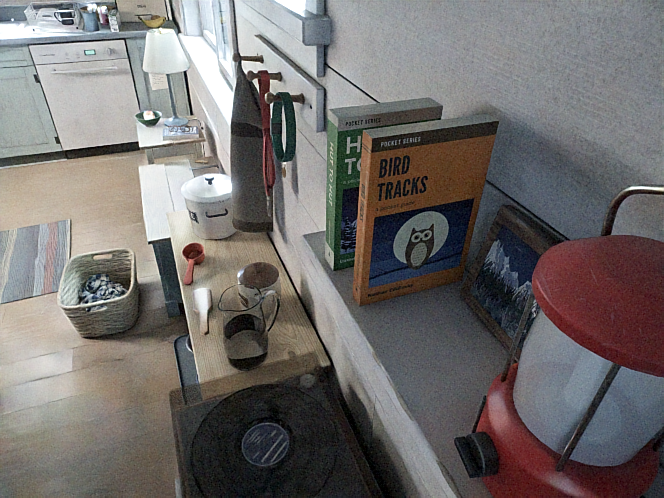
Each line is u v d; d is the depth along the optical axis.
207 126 2.988
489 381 0.447
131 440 1.768
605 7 0.353
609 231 0.288
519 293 0.459
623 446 0.285
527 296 0.450
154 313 2.320
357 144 0.491
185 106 3.724
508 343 0.471
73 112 3.455
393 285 0.528
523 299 0.454
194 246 1.619
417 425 0.408
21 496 1.595
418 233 0.497
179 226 1.794
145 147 2.609
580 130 0.394
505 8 0.446
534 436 0.317
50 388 1.952
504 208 0.480
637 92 0.343
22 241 2.785
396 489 0.994
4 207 3.104
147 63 2.597
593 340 0.244
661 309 0.236
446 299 0.540
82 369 2.034
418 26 0.587
